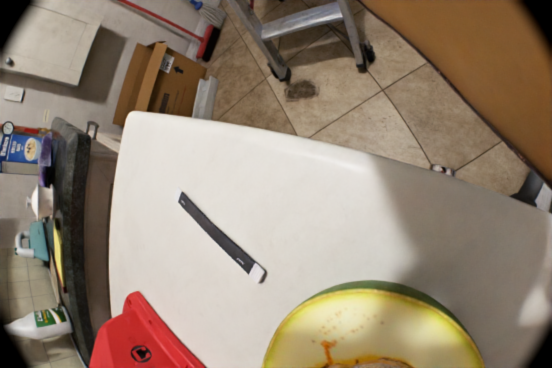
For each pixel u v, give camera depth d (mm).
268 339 143
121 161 270
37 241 529
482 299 80
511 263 73
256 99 1208
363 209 117
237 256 150
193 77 1370
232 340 160
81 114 972
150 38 1160
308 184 133
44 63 600
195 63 1342
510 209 77
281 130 1121
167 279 205
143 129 239
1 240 523
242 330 155
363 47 838
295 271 135
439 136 757
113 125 1173
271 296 143
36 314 299
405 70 820
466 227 89
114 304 296
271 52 928
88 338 348
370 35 893
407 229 105
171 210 200
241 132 163
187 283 188
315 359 75
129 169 254
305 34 1067
